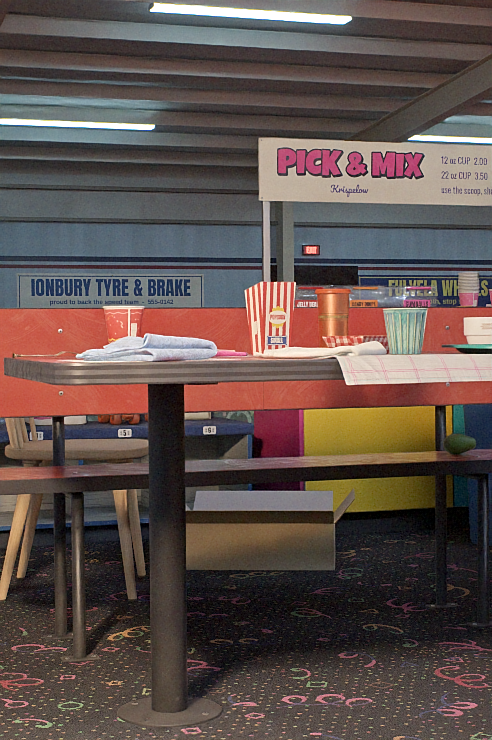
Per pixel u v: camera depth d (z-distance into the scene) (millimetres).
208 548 4458
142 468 3381
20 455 3962
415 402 3744
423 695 2898
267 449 5438
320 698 2882
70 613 3786
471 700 2855
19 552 4859
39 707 2833
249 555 4449
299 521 4413
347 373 2457
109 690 2963
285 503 4776
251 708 2810
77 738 2613
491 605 3841
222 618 3700
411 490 5227
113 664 3196
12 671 3139
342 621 3647
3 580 3964
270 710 2794
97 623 3652
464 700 2856
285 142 5565
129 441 4235
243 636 3478
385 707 2808
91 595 4045
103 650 3339
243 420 5632
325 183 5625
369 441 5167
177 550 2748
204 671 3122
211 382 2409
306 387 3642
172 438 2737
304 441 5085
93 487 3215
